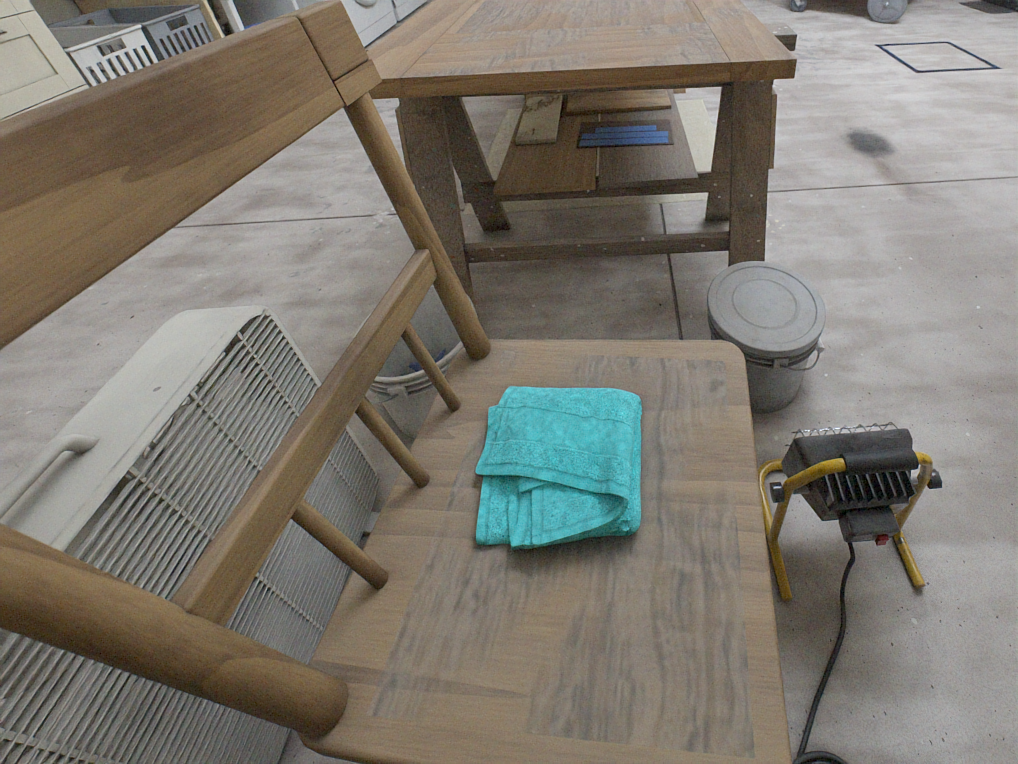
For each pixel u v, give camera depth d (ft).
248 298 4.422
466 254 3.848
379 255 4.874
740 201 3.746
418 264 1.742
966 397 3.442
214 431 1.837
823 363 3.703
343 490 2.619
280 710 1.093
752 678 1.274
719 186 4.670
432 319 3.614
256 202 5.719
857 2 12.935
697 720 1.214
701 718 1.216
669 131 5.199
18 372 3.815
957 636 2.391
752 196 3.737
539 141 5.047
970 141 6.514
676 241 3.856
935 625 2.427
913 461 2.146
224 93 1.087
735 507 1.612
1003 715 2.168
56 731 1.307
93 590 0.797
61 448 1.465
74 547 1.522
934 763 2.058
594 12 3.649
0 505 1.323
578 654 1.321
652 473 1.708
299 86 1.288
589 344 2.175
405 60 2.733
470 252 3.838
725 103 3.992
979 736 2.118
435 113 3.466
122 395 1.705
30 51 5.077
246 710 1.043
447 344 3.764
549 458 1.661
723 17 3.324
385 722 1.224
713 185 4.665
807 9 12.459
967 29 10.695
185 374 1.770
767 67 2.611
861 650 2.357
